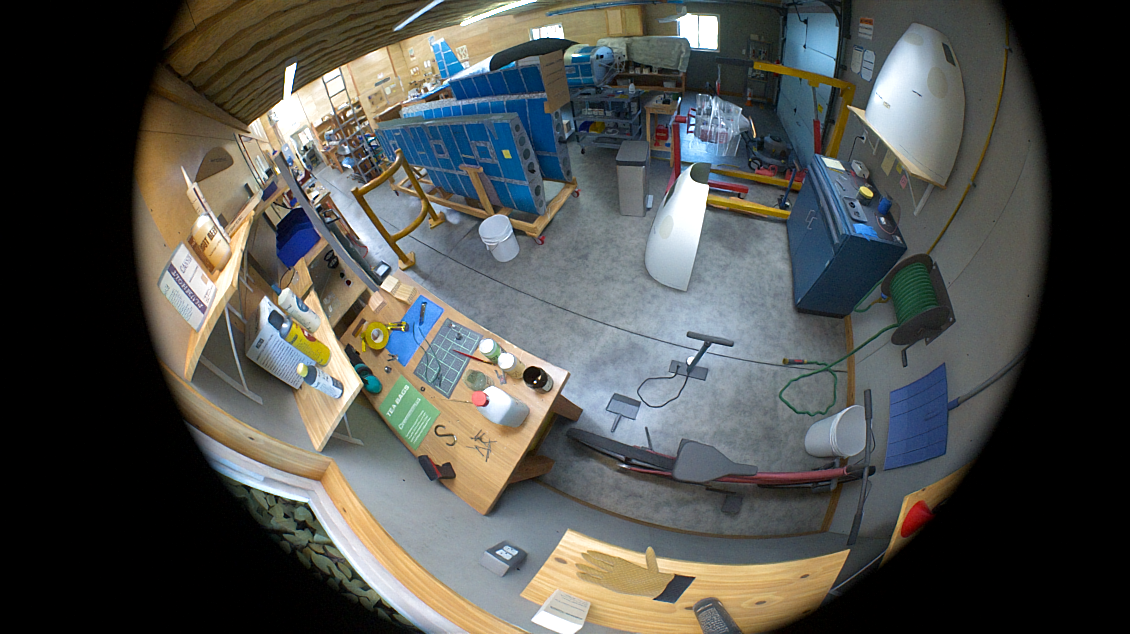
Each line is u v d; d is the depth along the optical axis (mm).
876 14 839
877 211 1058
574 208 2873
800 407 1015
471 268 2362
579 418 1292
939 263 489
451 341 885
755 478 458
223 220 307
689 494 806
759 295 1749
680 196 1758
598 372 1527
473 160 2222
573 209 2862
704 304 1799
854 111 1181
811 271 1400
